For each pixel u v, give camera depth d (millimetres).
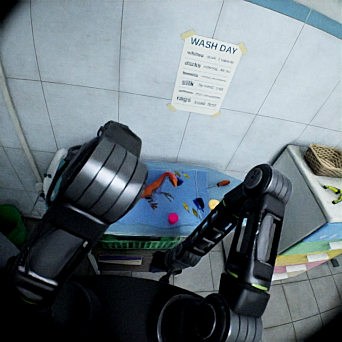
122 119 854
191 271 1440
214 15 599
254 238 376
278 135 990
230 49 678
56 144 922
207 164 1108
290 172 988
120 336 406
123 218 768
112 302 456
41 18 549
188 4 572
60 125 848
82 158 212
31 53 621
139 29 613
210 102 825
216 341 290
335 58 714
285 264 1129
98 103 790
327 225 740
